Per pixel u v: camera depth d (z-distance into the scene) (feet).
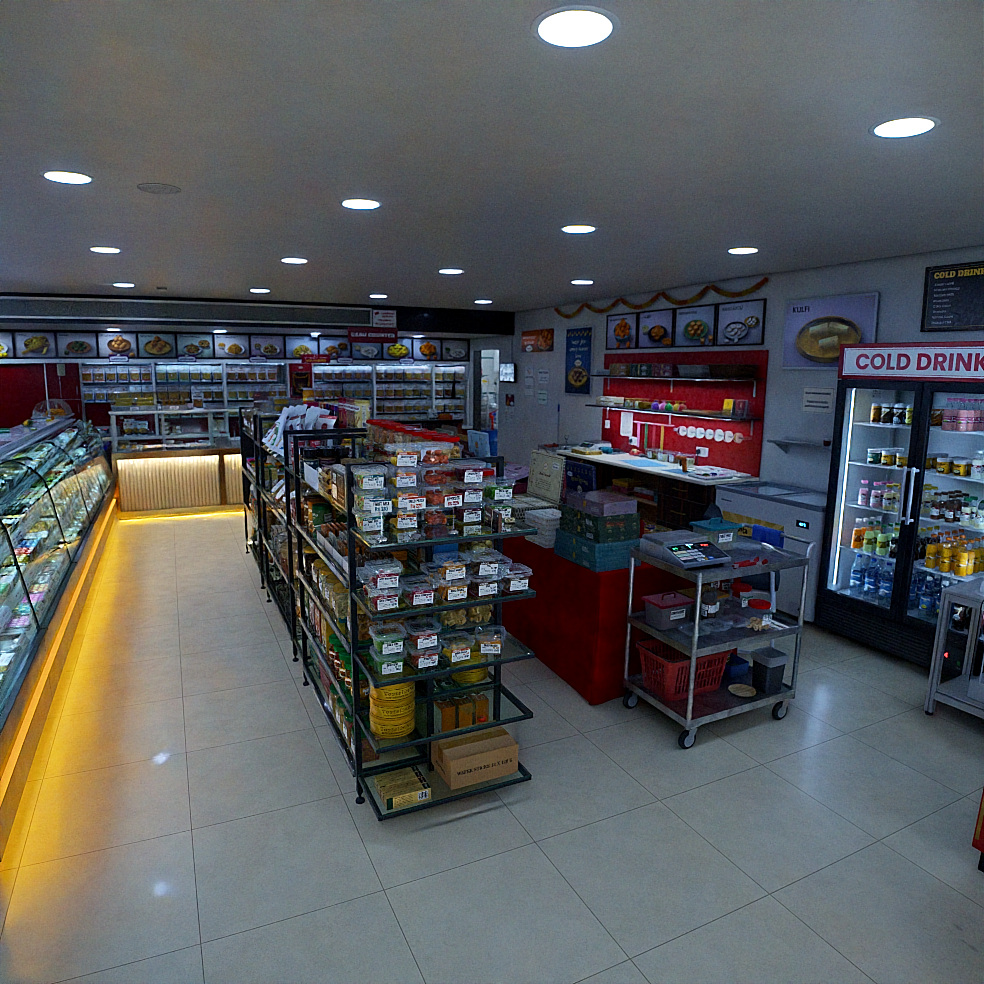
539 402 30.312
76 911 6.944
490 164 9.044
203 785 9.312
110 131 7.603
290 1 4.905
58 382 28.669
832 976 6.268
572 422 27.980
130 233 13.510
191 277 20.214
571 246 15.010
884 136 7.458
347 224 12.890
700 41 5.468
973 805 8.851
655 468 20.757
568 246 15.016
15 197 10.413
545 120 7.388
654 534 11.114
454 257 16.674
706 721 10.352
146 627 15.062
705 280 20.054
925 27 5.016
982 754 10.094
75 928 6.715
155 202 11.007
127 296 24.876
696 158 8.600
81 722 10.876
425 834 8.418
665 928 6.929
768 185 9.734
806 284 17.274
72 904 7.037
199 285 22.172
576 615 12.229
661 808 8.960
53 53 5.597
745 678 11.774
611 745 10.531
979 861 7.616
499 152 8.530
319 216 12.199
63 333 28.524
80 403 29.175
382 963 6.472
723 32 5.299
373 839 8.305
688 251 15.324
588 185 10.014
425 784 8.457
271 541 19.341
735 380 18.628
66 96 6.543
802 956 6.521
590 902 7.304
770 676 11.095
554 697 12.111
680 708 10.712
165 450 26.064
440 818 8.736
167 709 11.413
